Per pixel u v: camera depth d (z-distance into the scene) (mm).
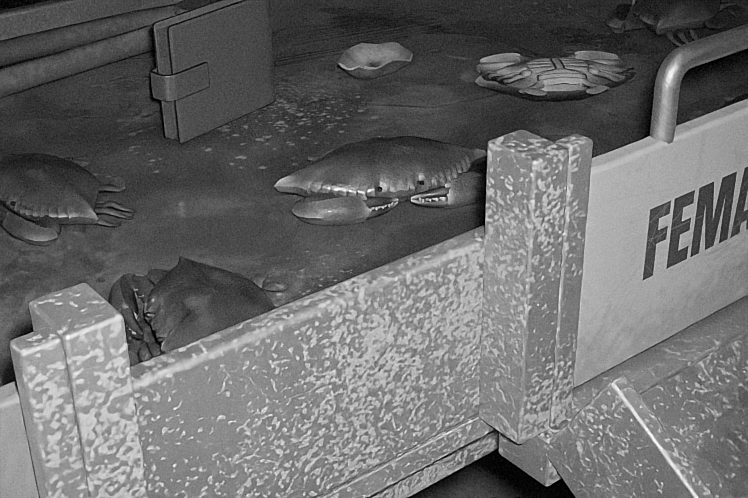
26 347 367
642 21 1083
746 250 651
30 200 752
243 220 771
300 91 982
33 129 919
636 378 606
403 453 554
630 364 618
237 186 818
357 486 539
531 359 536
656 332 623
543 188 495
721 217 621
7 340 647
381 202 751
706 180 599
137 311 645
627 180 555
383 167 768
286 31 1126
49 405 378
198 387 455
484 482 1403
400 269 508
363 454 533
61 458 389
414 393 540
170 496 468
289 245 739
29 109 957
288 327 474
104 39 1044
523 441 557
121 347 387
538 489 1389
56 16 1115
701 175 594
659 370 612
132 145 886
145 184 824
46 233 726
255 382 474
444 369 547
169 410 451
